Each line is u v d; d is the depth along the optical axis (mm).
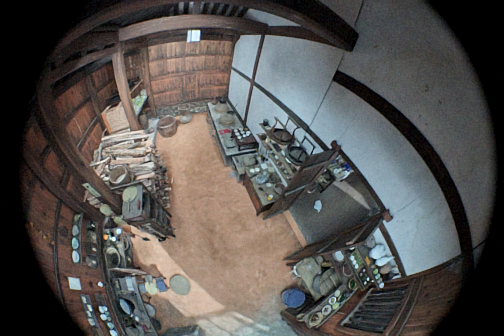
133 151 1722
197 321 1148
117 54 878
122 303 587
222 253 2143
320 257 1938
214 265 1962
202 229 2343
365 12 412
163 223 1894
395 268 739
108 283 683
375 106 896
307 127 1811
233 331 1152
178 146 3529
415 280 396
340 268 1380
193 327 994
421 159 587
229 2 398
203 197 2777
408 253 637
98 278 593
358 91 1003
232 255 2159
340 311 892
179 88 3711
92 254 634
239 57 3176
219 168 3359
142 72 2552
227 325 1224
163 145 3429
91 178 720
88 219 912
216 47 3144
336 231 2837
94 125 1298
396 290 530
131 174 1566
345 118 1268
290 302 1407
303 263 1819
